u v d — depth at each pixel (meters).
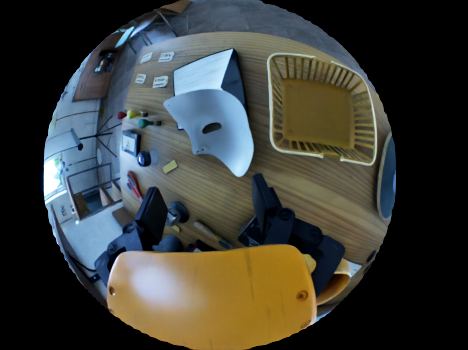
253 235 0.283
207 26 0.866
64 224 1.617
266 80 0.224
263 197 0.093
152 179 0.415
